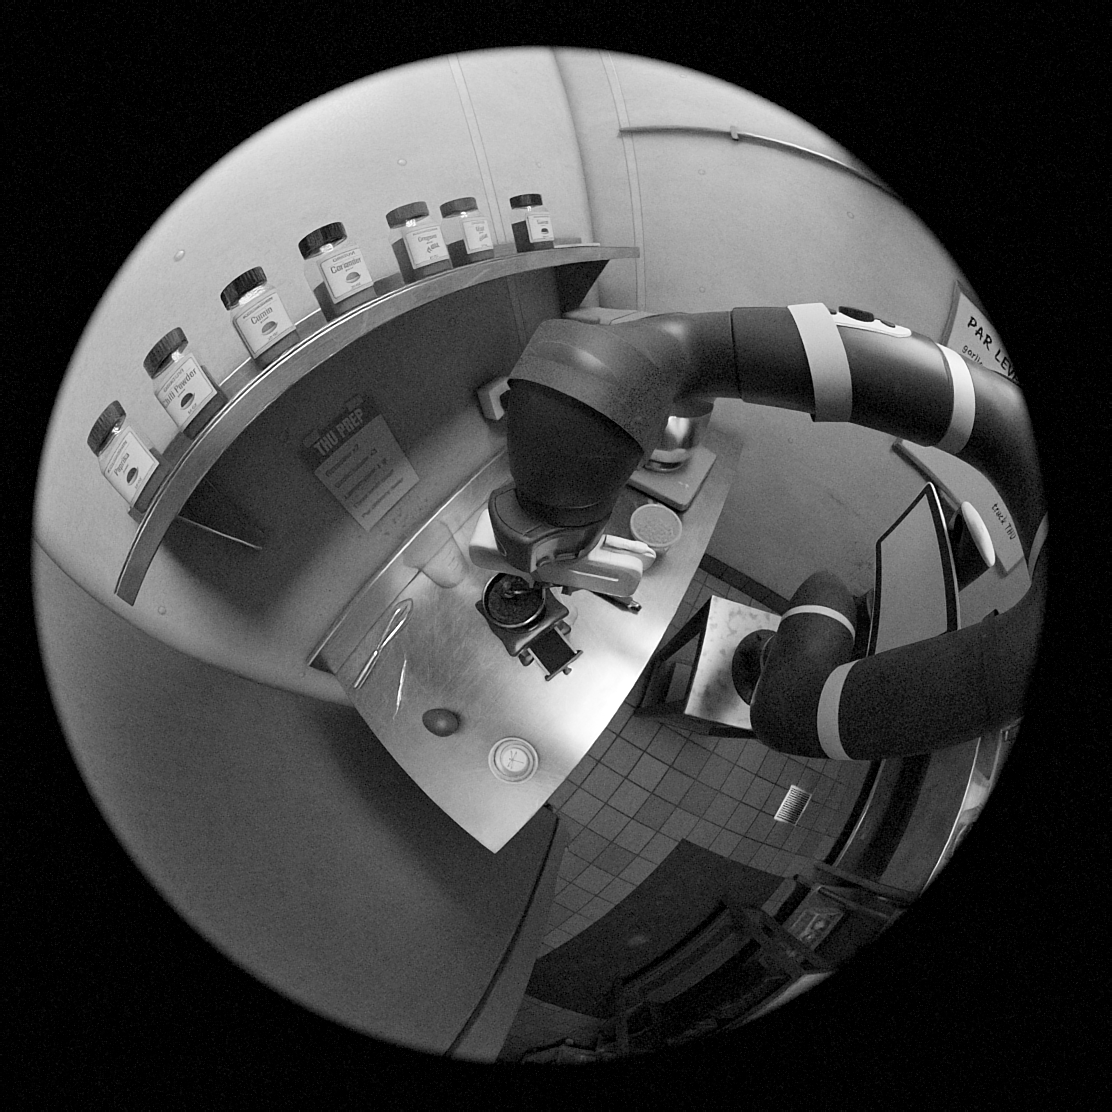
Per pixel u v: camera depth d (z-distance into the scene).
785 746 0.211
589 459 0.150
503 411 0.672
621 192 0.361
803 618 0.288
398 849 0.318
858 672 0.142
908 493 0.411
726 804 0.882
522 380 0.137
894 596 0.183
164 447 0.150
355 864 0.217
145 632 0.163
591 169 0.312
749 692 0.529
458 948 0.140
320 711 0.552
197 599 0.273
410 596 0.706
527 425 0.149
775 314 0.114
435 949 0.121
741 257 0.368
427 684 0.582
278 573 0.425
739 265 0.393
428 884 0.268
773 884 0.482
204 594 0.286
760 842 0.692
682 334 0.172
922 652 0.074
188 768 0.107
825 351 0.096
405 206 0.164
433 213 0.262
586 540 0.236
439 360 0.507
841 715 0.138
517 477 0.190
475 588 0.690
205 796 0.102
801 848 0.558
